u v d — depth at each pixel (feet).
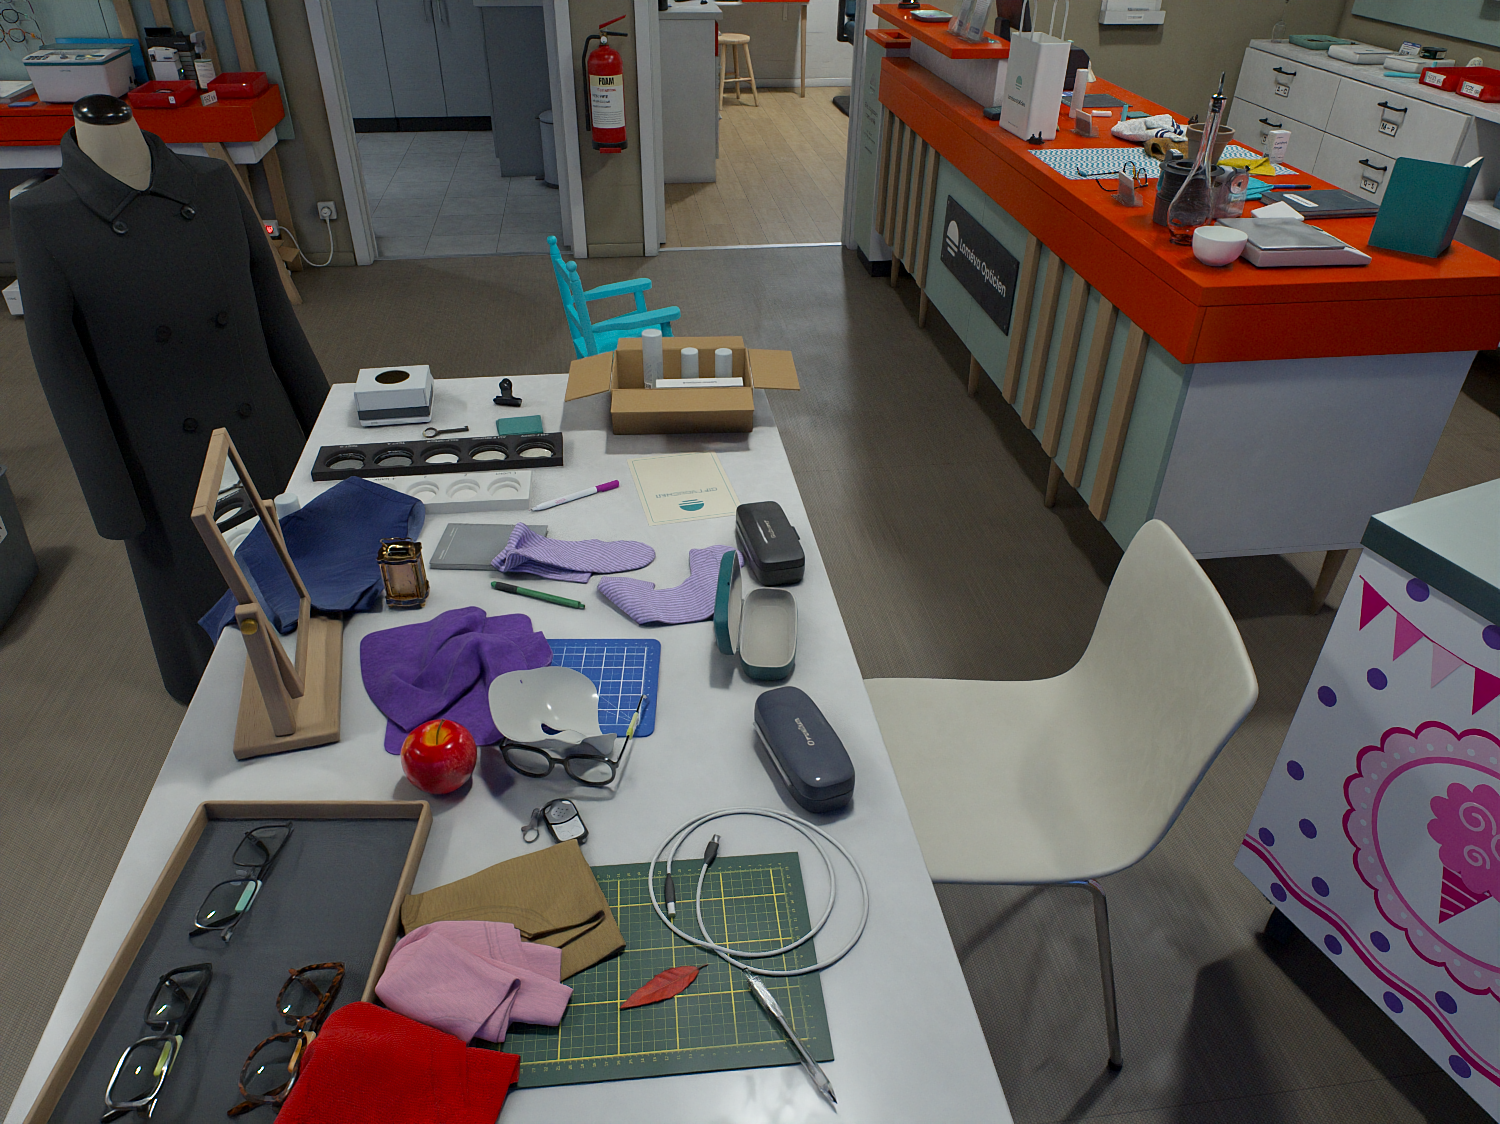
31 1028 5.564
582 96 14.635
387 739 3.895
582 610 4.571
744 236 16.825
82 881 6.347
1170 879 6.447
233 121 12.812
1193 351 6.844
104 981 2.969
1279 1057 5.506
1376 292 6.776
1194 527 7.756
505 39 18.348
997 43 10.670
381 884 3.334
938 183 11.817
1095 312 8.219
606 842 3.516
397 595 4.538
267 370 6.951
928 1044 2.937
